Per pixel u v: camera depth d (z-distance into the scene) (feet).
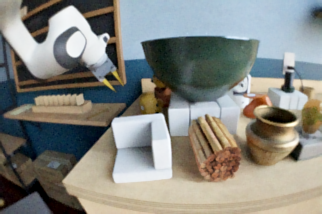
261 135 0.787
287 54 2.080
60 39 0.909
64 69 1.023
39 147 3.741
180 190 0.754
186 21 2.198
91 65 1.438
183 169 0.910
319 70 2.043
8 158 2.726
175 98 1.431
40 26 2.441
